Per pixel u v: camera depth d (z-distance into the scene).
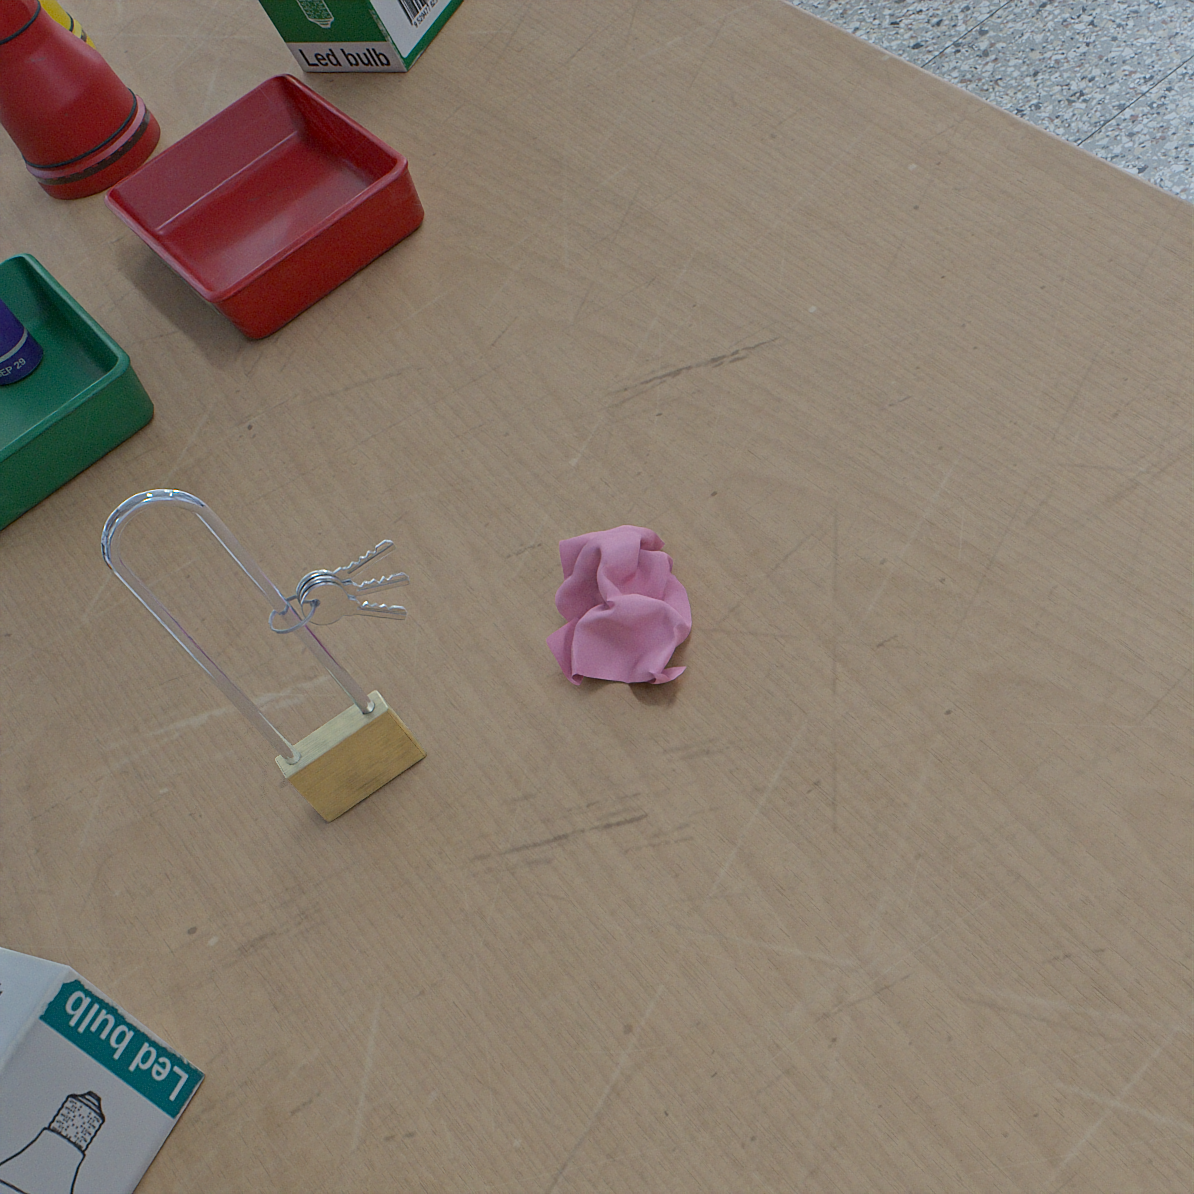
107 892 0.658
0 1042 0.538
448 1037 0.584
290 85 0.874
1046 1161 0.507
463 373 0.766
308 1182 0.568
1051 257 0.709
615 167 0.817
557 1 0.907
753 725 0.621
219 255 0.857
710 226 0.776
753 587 0.655
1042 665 0.602
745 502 0.680
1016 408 0.669
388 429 0.759
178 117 0.943
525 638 0.672
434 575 0.703
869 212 0.753
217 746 0.684
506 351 0.766
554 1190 0.543
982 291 0.709
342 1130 0.575
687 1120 0.544
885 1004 0.548
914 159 0.764
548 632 0.670
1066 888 0.553
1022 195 0.733
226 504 0.760
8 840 0.686
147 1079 0.579
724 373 0.722
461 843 0.626
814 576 0.650
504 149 0.848
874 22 2.466
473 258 0.808
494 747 0.646
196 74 0.963
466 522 0.715
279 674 0.696
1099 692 0.590
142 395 0.794
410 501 0.731
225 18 0.987
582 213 0.805
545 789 0.630
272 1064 0.596
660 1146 0.542
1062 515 0.635
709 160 0.802
